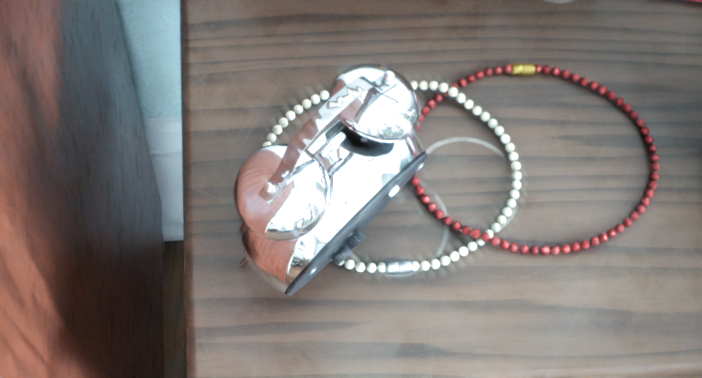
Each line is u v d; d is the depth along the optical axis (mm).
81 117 880
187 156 724
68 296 795
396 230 710
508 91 734
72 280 815
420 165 633
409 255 705
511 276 702
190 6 750
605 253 706
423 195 710
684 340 691
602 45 743
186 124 729
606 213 712
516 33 745
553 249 701
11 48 624
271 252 613
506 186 717
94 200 939
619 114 730
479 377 687
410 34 744
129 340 1150
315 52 741
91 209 920
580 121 728
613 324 694
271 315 696
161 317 1525
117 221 1089
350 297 699
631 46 743
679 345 691
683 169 720
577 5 751
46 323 709
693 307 697
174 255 1686
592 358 689
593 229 710
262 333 693
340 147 594
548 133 726
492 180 718
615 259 705
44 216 714
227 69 738
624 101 732
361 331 693
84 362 855
